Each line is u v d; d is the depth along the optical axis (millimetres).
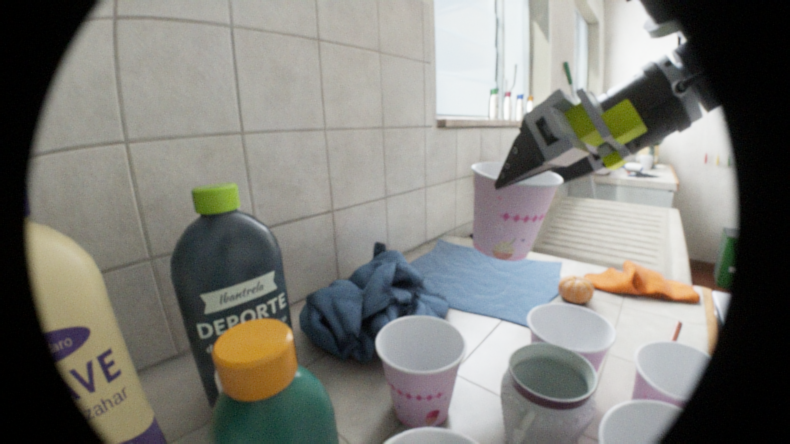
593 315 327
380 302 402
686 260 703
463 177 925
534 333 304
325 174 561
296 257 542
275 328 162
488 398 330
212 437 143
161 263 388
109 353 188
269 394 142
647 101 197
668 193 1562
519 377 294
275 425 146
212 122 410
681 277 620
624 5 2298
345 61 555
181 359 407
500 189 287
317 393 168
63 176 295
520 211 288
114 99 322
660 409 195
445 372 270
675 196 2394
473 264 679
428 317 343
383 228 698
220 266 265
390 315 405
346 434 296
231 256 271
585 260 1103
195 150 400
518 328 450
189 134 391
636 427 205
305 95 508
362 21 567
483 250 327
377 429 301
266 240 298
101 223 332
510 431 256
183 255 254
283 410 149
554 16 1399
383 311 412
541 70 1455
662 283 487
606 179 1776
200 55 383
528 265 657
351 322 386
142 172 358
